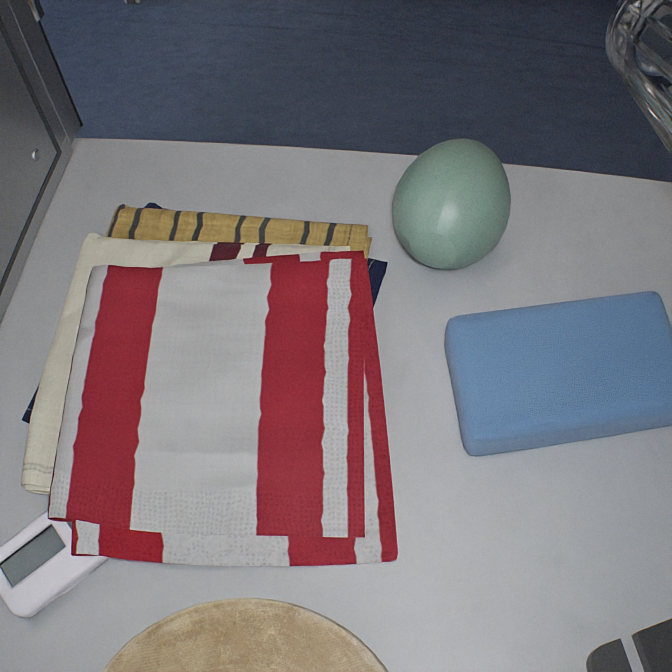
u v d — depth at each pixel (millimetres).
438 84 1764
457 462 373
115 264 423
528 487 364
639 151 1639
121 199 465
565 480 365
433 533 356
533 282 420
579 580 341
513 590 341
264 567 353
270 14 1927
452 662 327
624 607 333
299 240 431
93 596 348
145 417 374
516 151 1651
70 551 345
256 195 460
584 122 1686
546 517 357
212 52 1866
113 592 349
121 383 383
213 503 356
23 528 352
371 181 460
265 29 1897
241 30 1902
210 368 386
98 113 1786
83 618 343
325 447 365
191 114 1760
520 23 1864
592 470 366
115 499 353
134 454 365
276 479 358
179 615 317
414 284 423
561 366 363
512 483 366
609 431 363
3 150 405
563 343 369
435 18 1885
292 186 462
